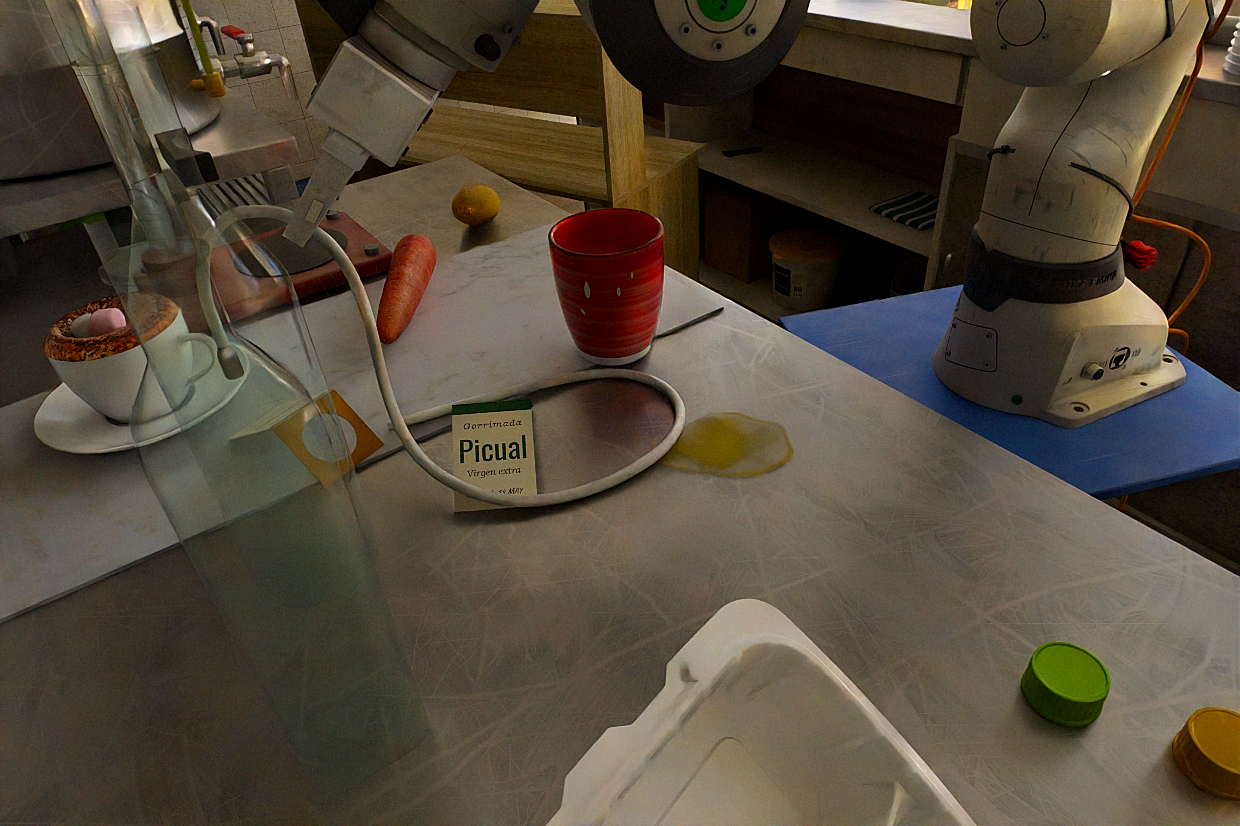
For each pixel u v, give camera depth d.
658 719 0.253
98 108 0.651
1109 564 0.443
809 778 0.299
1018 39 0.525
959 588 0.436
